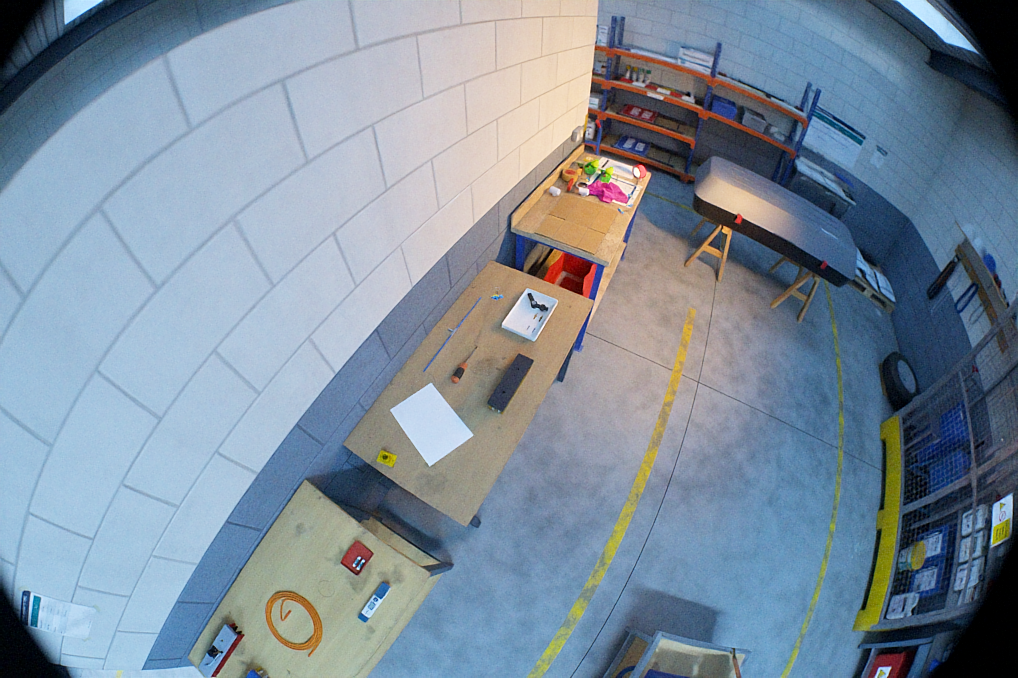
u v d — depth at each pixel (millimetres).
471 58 996
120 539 395
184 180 439
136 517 459
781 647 1024
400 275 1248
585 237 1860
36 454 194
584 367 2415
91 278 315
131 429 455
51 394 248
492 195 1614
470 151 1286
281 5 395
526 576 1614
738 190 2215
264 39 420
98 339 355
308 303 898
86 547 277
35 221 164
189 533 640
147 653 349
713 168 2371
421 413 1389
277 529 997
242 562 881
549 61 1470
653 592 1488
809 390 2179
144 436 492
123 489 427
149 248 422
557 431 2144
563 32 1432
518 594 1550
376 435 1330
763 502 1717
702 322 2629
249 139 529
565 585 1570
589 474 1968
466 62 988
